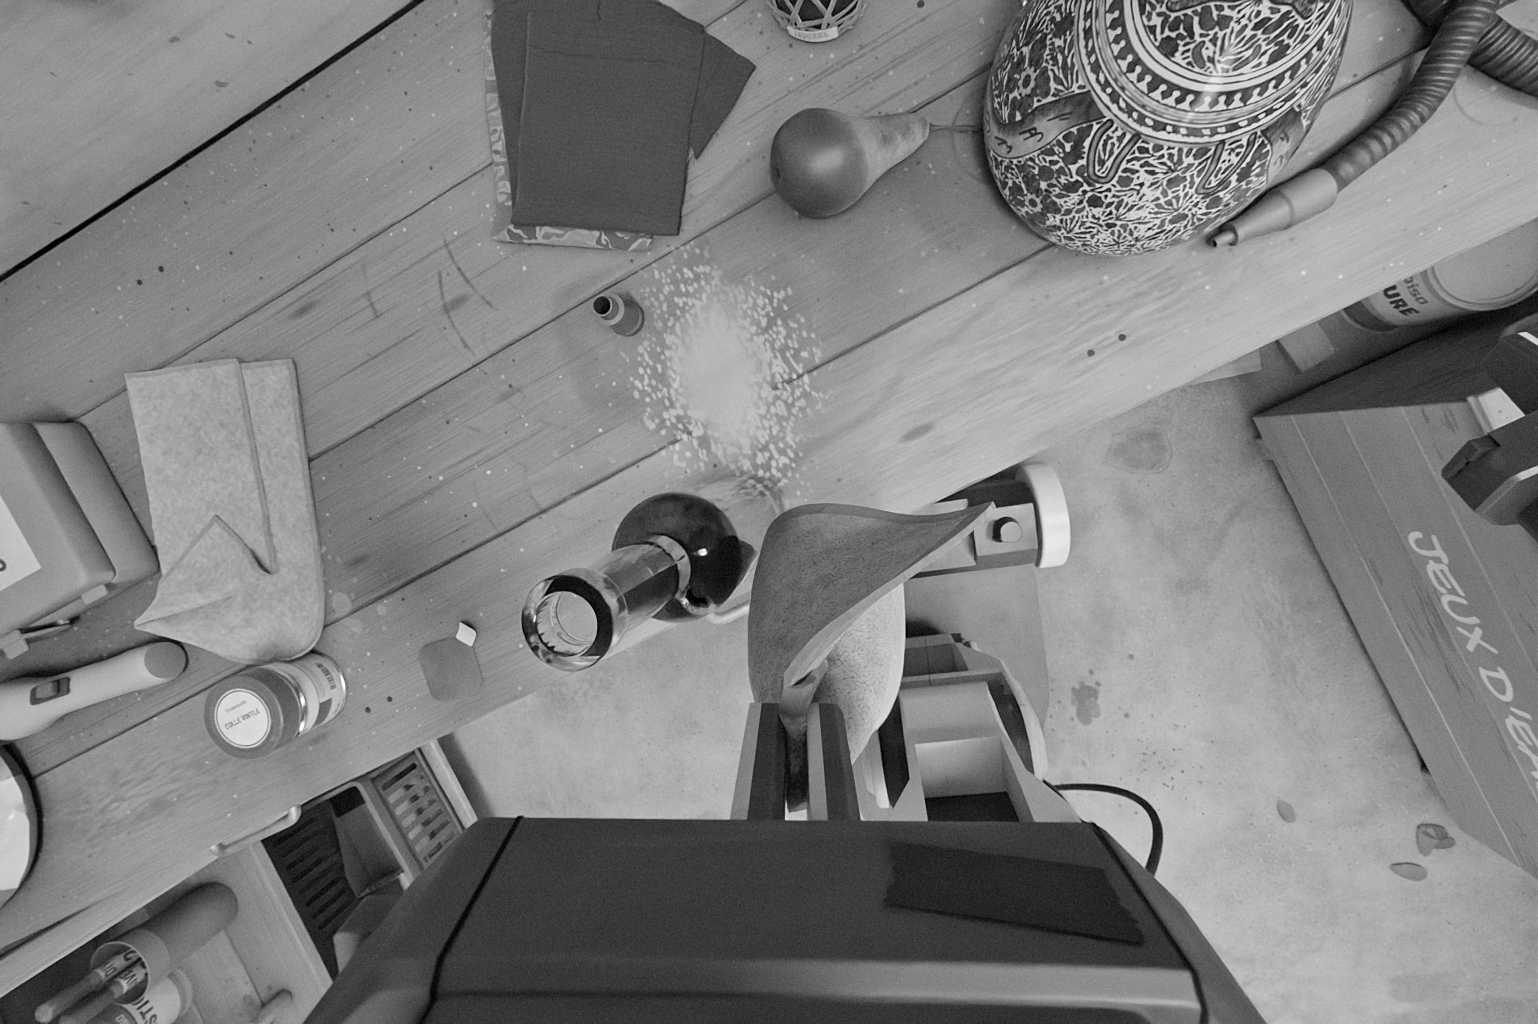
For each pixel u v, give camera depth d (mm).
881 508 482
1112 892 77
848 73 458
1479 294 1003
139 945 880
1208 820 1306
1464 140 414
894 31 452
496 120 483
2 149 464
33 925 619
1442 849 1254
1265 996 1322
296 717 504
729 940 72
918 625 1178
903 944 71
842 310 473
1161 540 1270
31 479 513
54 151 481
